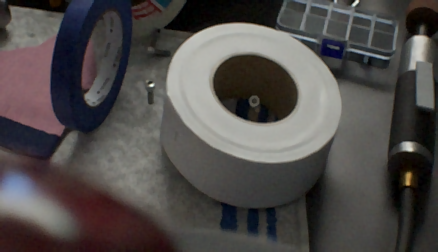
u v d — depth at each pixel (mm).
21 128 598
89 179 90
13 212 75
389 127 637
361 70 689
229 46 596
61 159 582
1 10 668
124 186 567
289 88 593
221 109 545
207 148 521
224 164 522
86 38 535
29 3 731
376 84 676
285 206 563
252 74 611
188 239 175
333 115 561
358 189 585
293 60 599
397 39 726
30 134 594
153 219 92
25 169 84
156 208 553
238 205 550
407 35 732
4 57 659
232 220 550
